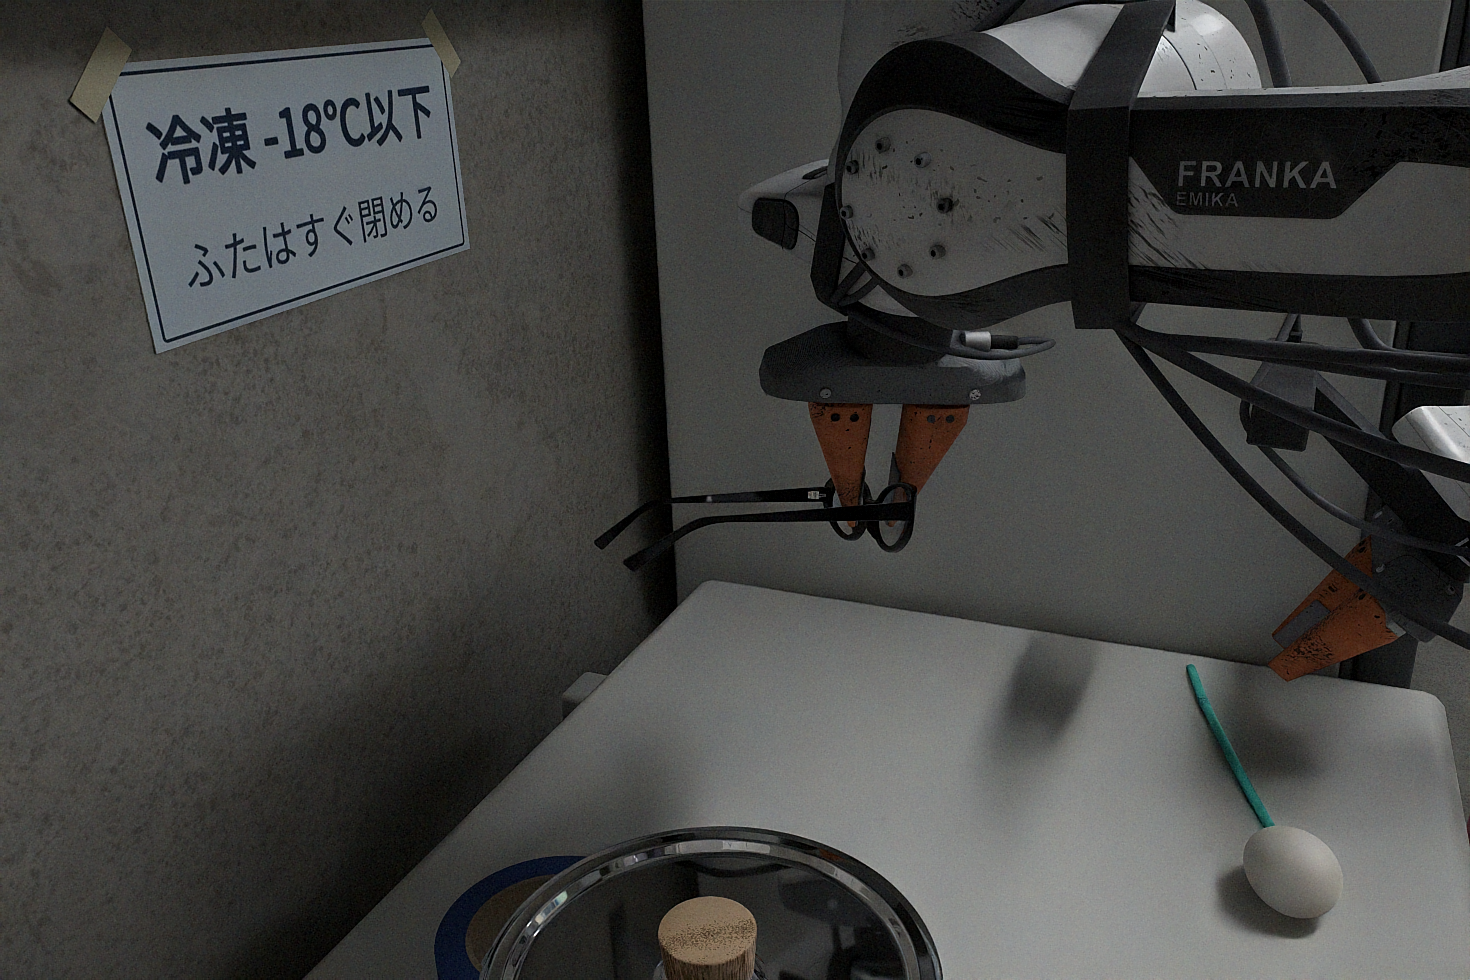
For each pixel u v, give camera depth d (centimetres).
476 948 62.7
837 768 78.2
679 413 102.9
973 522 95.8
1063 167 38.4
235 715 67.3
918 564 99.0
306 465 70.0
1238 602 89.8
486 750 90.7
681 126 94.0
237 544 65.9
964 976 61.4
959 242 41.1
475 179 81.5
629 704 86.3
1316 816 72.2
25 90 52.2
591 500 100.8
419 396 78.7
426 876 70.0
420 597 81.2
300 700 71.8
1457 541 69.6
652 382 108.4
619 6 95.9
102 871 60.4
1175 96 37.2
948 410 63.6
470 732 88.5
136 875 62.4
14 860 56.0
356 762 77.1
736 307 97.5
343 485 73.1
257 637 68.1
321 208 68.6
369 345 73.7
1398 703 83.0
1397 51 74.3
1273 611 89.0
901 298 44.7
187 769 64.6
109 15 55.4
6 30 51.2
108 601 58.9
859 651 92.1
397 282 75.4
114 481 58.4
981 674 88.3
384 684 78.8
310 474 70.4
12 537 54.0
